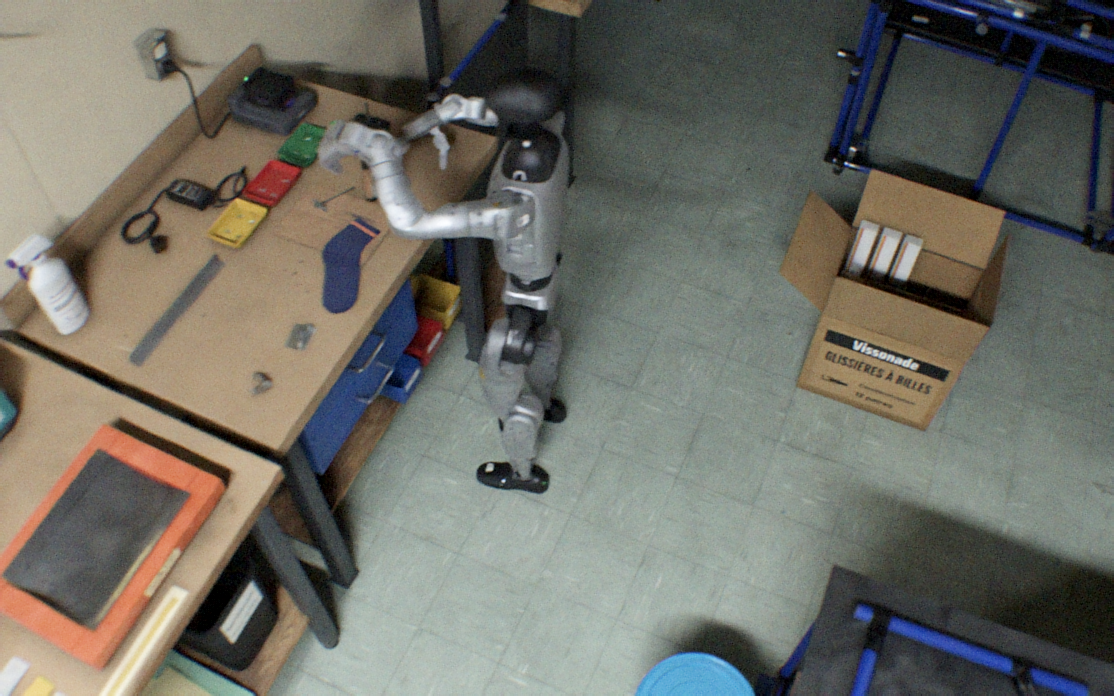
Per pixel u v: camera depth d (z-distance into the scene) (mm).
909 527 2609
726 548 2574
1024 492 2672
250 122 2299
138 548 1541
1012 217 3154
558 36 2899
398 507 2640
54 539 1552
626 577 2523
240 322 1956
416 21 3196
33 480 1671
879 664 1657
